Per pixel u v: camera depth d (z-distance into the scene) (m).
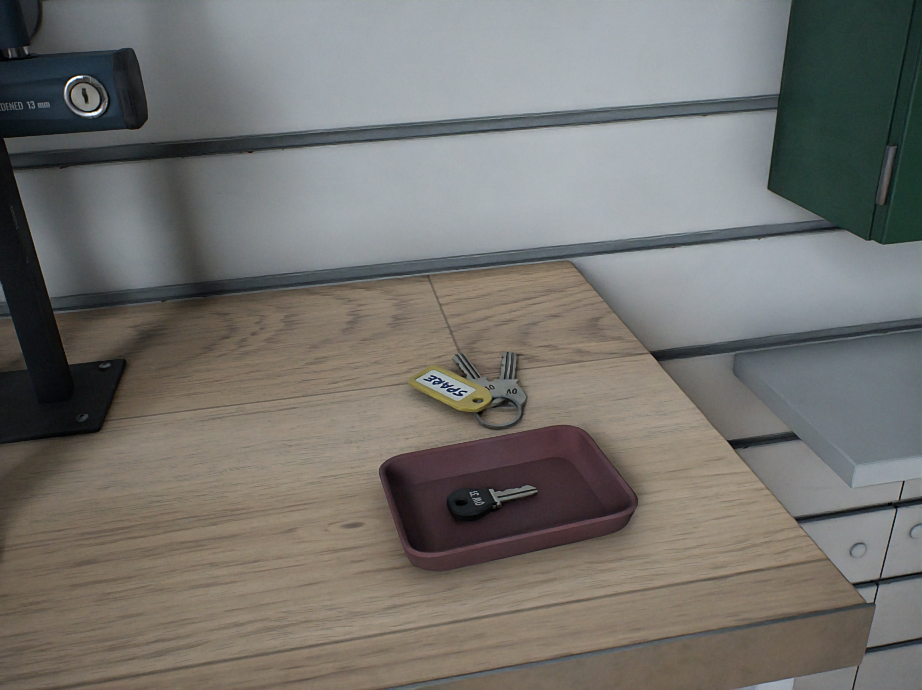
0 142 0.397
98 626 0.305
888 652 0.907
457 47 0.545
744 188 0.629
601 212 0.616
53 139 0.524
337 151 0.560
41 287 0.430
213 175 0.552
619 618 0.299
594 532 0.332
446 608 0.306
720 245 0.647
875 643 0.896
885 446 0.562
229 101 0.534
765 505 0.353
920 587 0.869
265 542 0.344
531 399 0.441
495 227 0.605
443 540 0.336
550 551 0.332
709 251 0.647
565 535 0.327
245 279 0.589
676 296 0.659
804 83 0.568
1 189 0.398
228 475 0.389
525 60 0.557
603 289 0.645
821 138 0.556
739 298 0.671
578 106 0.578
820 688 0.913
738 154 0.616
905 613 0.883
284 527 0.352
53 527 0.359
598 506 0.352
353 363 0.486
